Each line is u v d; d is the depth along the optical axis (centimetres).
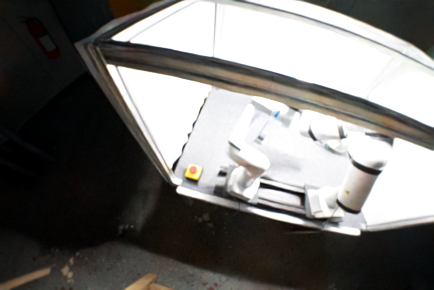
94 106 186.4
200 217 129.2
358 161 37.8
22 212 108.1
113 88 25.1
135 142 163.5
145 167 148.8
